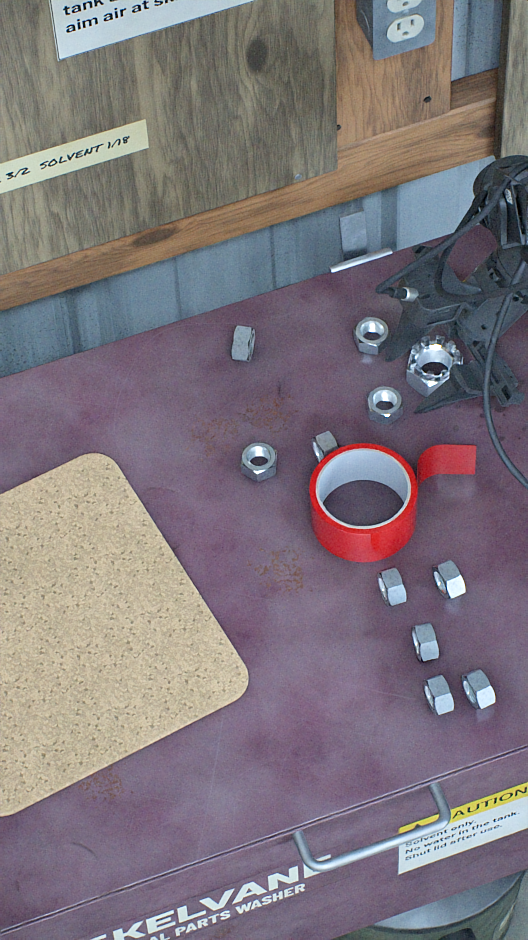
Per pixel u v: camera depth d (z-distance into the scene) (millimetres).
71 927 2288
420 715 2309
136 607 2369
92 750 2299
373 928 2895
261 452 2442
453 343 2466
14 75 2326
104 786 2285
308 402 2479
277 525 2412
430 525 2407
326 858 2359
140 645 2349
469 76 2635
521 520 2406
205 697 2321
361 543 2362
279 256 2777
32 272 2582
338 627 2356
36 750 2300
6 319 2695
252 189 2575
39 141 2409
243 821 2264
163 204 2545
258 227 2652
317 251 2788
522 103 2608
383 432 2459
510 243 2307
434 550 2393
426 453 2396
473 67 2637
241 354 2485
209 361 2506
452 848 2441
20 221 2490
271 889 2371
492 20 2584
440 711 2291
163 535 2410
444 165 2678
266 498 2427
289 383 2490
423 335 2457
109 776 2290
